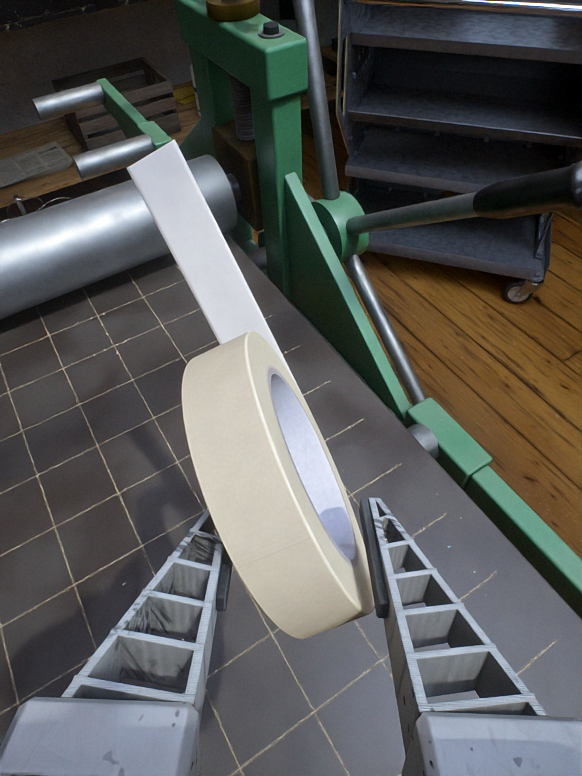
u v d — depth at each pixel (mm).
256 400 100
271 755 284
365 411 427
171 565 102
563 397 1467
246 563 96
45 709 72
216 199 511
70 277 477
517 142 1671
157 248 509
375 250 1713
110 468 402
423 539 357
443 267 1842
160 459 405
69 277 477
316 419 424
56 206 474
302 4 528
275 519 94
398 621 92
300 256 524
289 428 156
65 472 401
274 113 428
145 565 353
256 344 126
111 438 419
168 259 563
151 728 70
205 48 470
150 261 562
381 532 115
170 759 67
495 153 1637
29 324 507
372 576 107
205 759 284
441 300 1735
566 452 1356
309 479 156
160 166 148
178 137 2109
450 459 427
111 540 365
